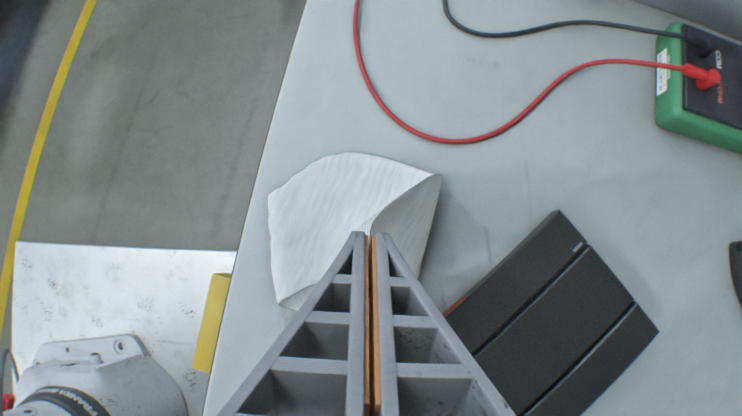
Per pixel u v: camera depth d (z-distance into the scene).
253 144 1.233
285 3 1.290
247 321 0.277
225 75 1.268
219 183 1.223
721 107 0.241
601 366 0.246
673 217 0.269
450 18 0.292
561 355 0.249
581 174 0.277
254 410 0.077
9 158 1.285
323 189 0.282
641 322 0.248
